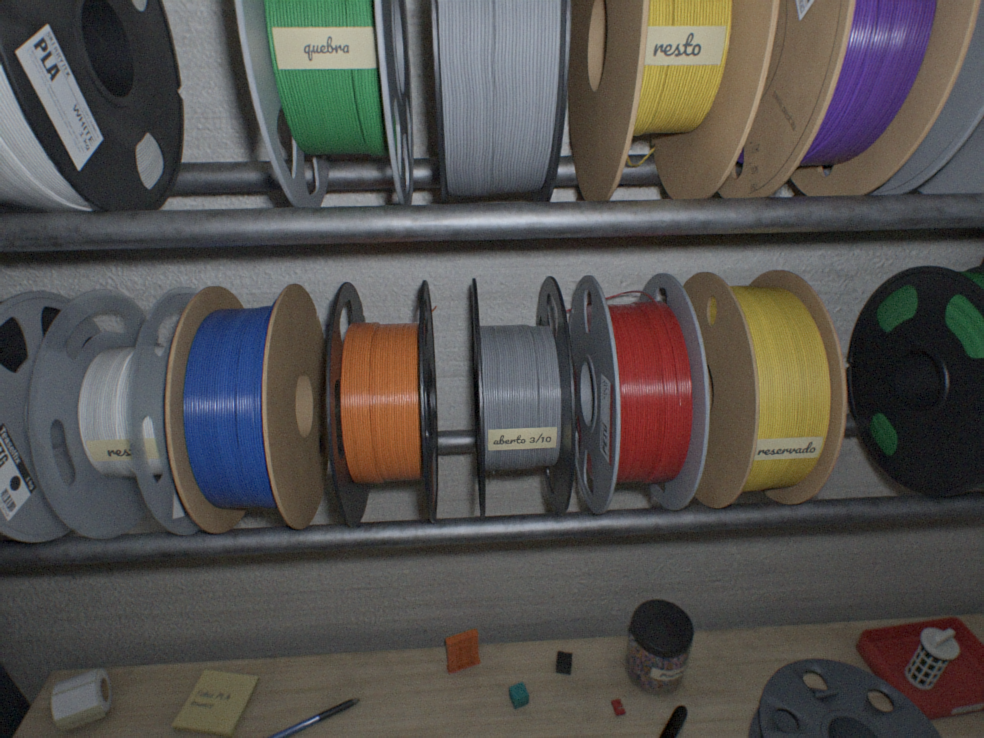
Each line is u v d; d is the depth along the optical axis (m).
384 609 0.851
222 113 0.510
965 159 0.414
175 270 0.578
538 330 0.497
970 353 0.486
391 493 0.741
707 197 0.381
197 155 0.526
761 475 0.472
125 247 0.364
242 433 0.428
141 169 0.407
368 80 0.330
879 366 0.590
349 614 0.851
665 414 0.451
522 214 0.368
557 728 0.762
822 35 0.318
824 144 0.372
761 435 0.448
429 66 0.502
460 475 0.733
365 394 0.448
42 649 0.847
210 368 0.434
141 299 0.590
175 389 0.417
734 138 0.339
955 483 0.503
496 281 0.605
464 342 0.639
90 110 0.349
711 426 0.509
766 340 0.452
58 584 0.783
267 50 0.317
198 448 0.430
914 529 0.838
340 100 0.338
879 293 0.586
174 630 0.845
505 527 0.507
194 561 0.778
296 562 0.791
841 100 0.346
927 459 0.533
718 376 0.492
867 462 0.766
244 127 0.517
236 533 0.498
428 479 0.431
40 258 0.563
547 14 0.299
